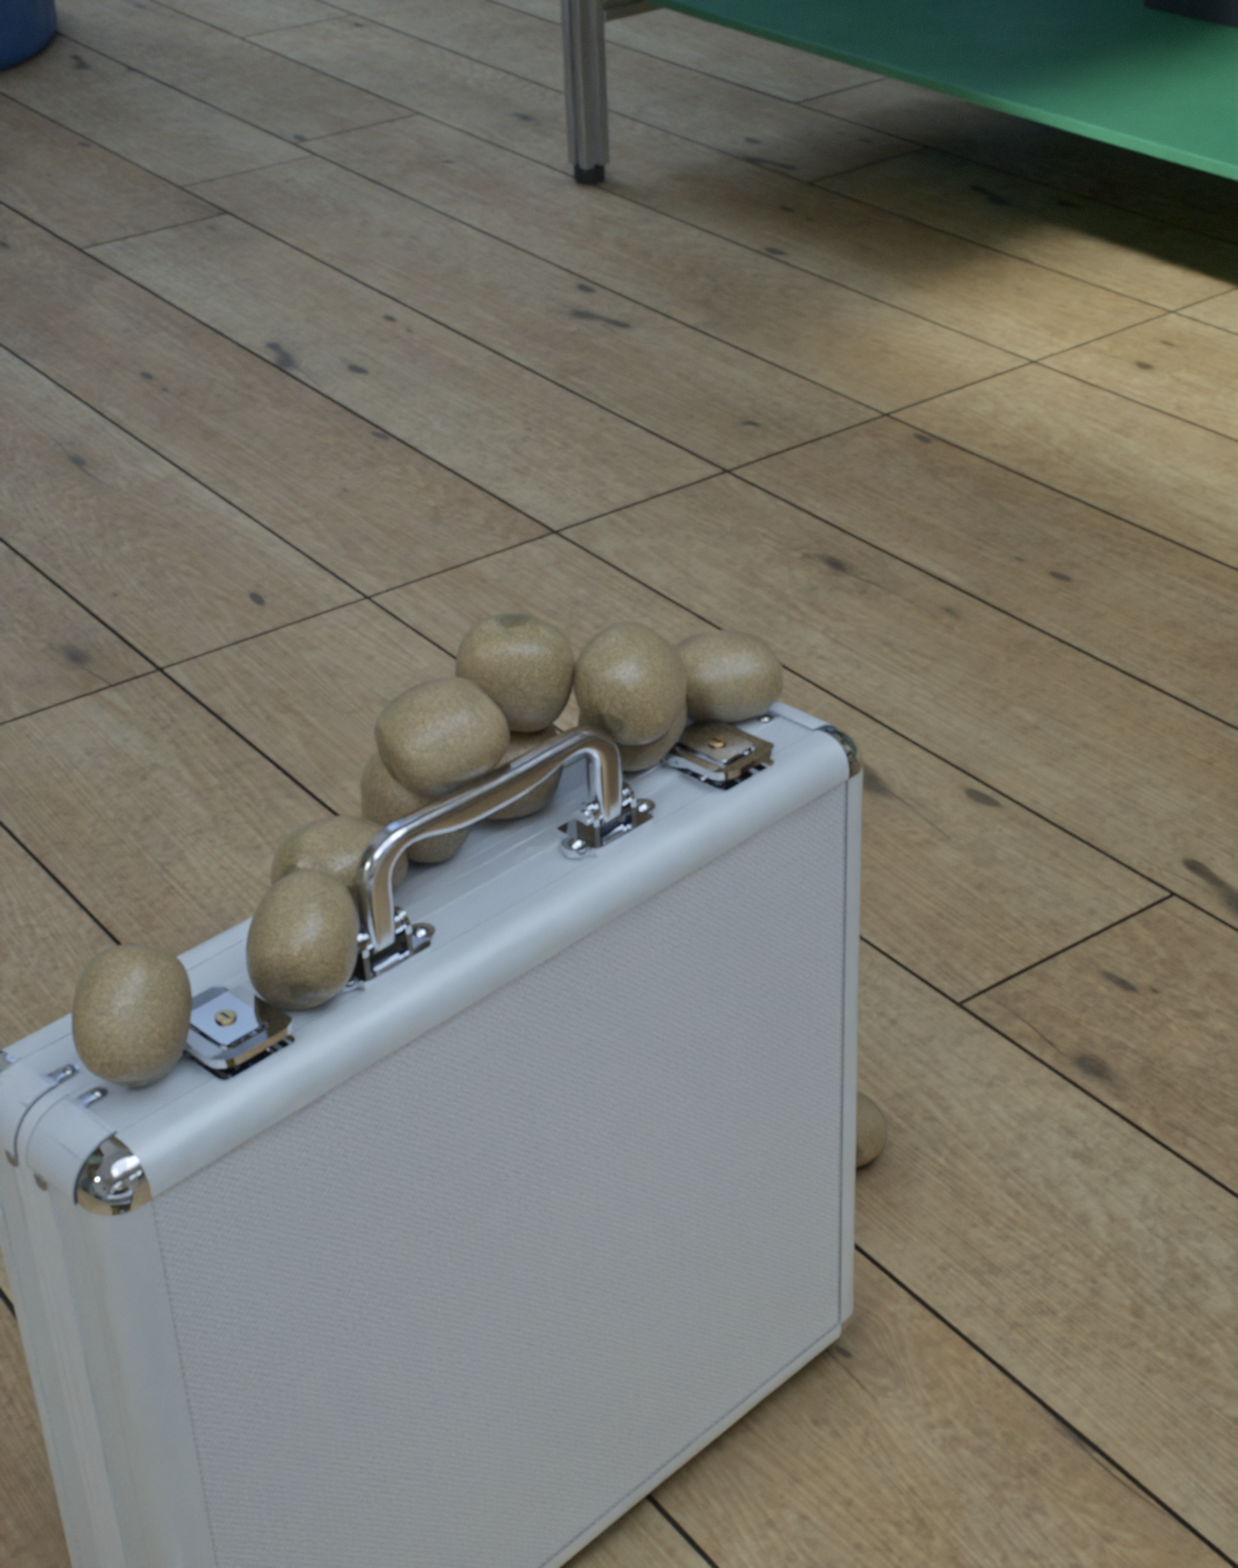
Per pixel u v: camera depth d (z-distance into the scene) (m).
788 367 2.326
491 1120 0.929
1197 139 2.126
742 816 0.975
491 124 3.043
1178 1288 1.244
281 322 2.484
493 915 0.912
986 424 2.190
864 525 2.023
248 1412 0.889
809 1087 1.091
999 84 2.299
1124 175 2.762
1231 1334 1.216
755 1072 1.053
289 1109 0.841
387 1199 0.901
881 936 1.517
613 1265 1.029
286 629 1.905
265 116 3.106
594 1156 0.988
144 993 0.805
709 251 2.615
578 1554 1.114
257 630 1.906
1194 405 2.203
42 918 1.572
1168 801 1.638
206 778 1.715
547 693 0.928
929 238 2.618
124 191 2.864
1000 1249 1.272
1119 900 1.540
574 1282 1.012
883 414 2.224
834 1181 1.139
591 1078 0.966
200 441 2.231
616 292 2.522
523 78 3.215
